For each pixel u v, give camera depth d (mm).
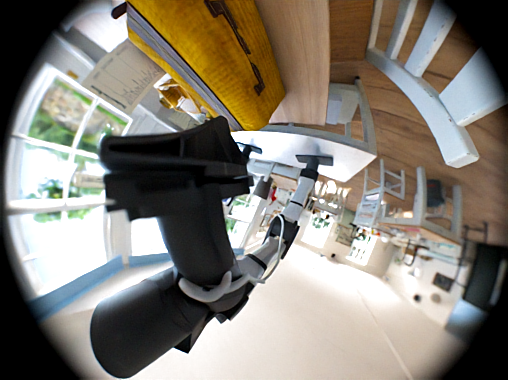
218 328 443
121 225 373
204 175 52
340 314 733
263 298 1107
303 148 396
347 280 1875
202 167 53
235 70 72
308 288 1530
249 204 1909
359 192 1704
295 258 3021
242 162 94
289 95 181
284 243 260
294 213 296
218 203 52
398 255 1637
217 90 97
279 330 559
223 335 382
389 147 487
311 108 192
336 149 289
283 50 78
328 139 274
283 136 377
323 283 1745
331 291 1417
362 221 781
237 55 57
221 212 54
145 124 397
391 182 795
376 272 2115
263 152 621
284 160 608
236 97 111
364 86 268
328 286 1617
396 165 553
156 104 395
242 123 171
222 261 57
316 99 159
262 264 154
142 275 415
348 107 382
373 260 2433
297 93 166
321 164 427
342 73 282
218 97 113
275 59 100
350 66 214
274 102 154
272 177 1206
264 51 72
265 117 160
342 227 3587
